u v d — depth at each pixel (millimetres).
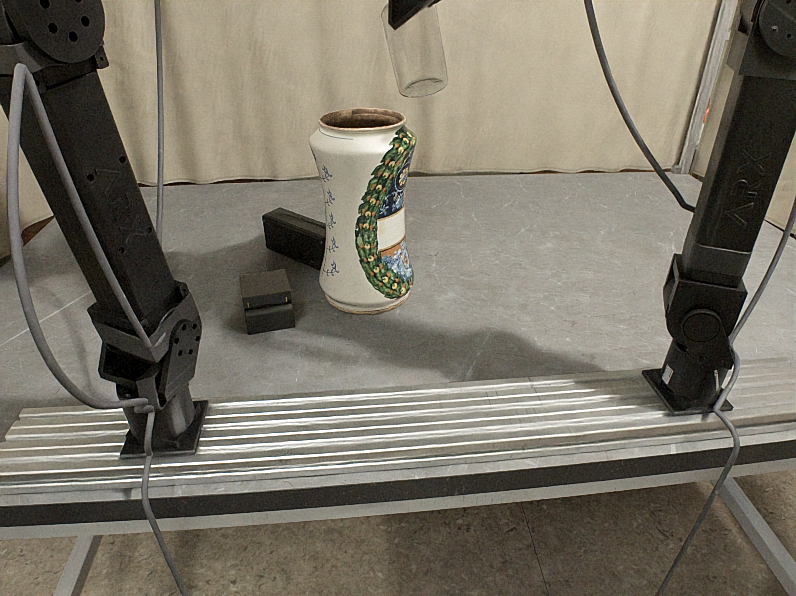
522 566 1209
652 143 1271
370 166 627
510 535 1279
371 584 1172
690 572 1189
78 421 521
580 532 1284
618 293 799
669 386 547
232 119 1146
